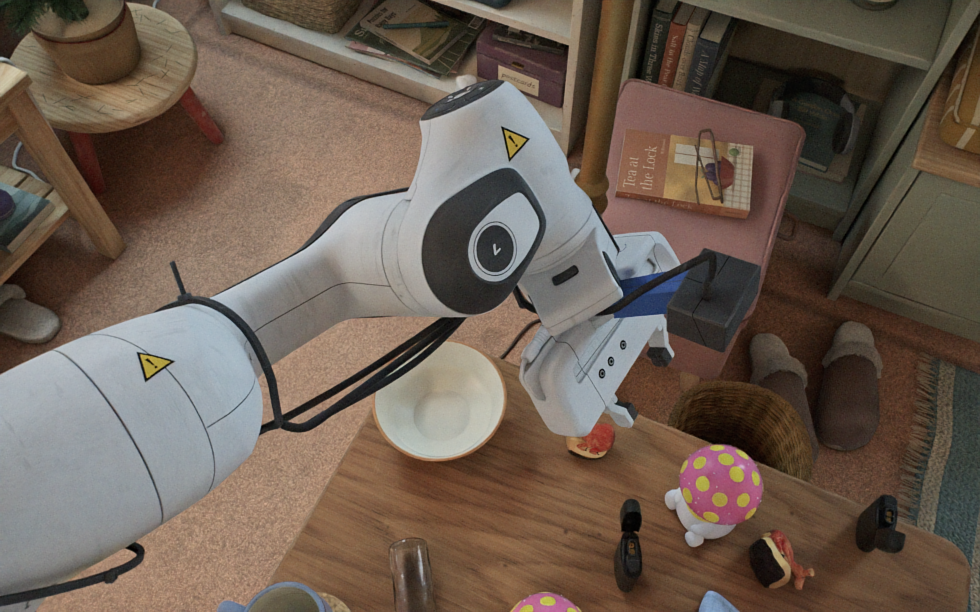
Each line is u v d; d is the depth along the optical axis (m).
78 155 1.708
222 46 2.029
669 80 1.656
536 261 0.656
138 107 1.607
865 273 1.564
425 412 0.952
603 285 0.623
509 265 0.591
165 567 1.380
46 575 0.414
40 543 0.402
